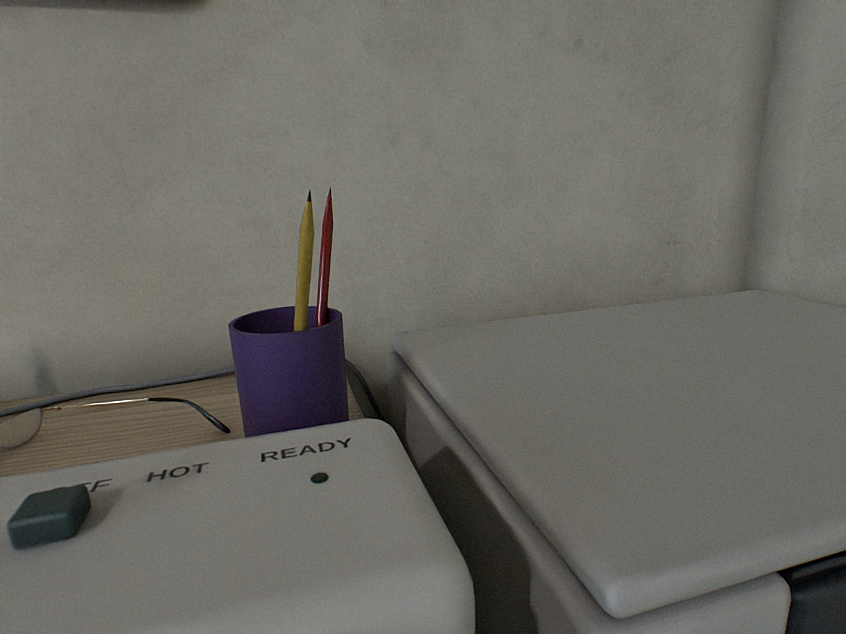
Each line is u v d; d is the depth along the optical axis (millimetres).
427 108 482
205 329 472
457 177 505
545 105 514
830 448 246
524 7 485
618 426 274
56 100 400
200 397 413
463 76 484
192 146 434
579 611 184
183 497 163
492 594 260
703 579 177
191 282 459
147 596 124
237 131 441
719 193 599
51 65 394
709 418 279
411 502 157
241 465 180
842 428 264
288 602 122
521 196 529
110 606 122
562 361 371
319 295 317
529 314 565
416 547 137
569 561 192
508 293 551
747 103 581
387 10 452
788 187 576
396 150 483
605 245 572
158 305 456
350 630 121
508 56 492
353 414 373
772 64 578
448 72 479
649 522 199
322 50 445
